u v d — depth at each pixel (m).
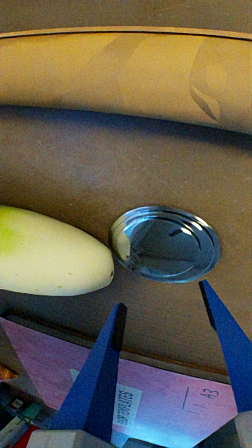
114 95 0.104
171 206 0.166
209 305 0.098
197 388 0.233
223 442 1.535
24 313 0.300
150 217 0.166
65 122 0.162
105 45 0.092
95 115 0.153
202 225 0.161
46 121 0.166
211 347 0.219
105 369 0.085
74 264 0.157
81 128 0.160
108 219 0.188
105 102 0.110
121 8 0.114
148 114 0.112
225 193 0.150
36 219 0.168
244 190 0.145
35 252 0.152
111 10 0.116
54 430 0.059
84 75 0.099
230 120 0.097
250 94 0.083
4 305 0.309
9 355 0.406
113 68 0.093
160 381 0.247
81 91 0.107
